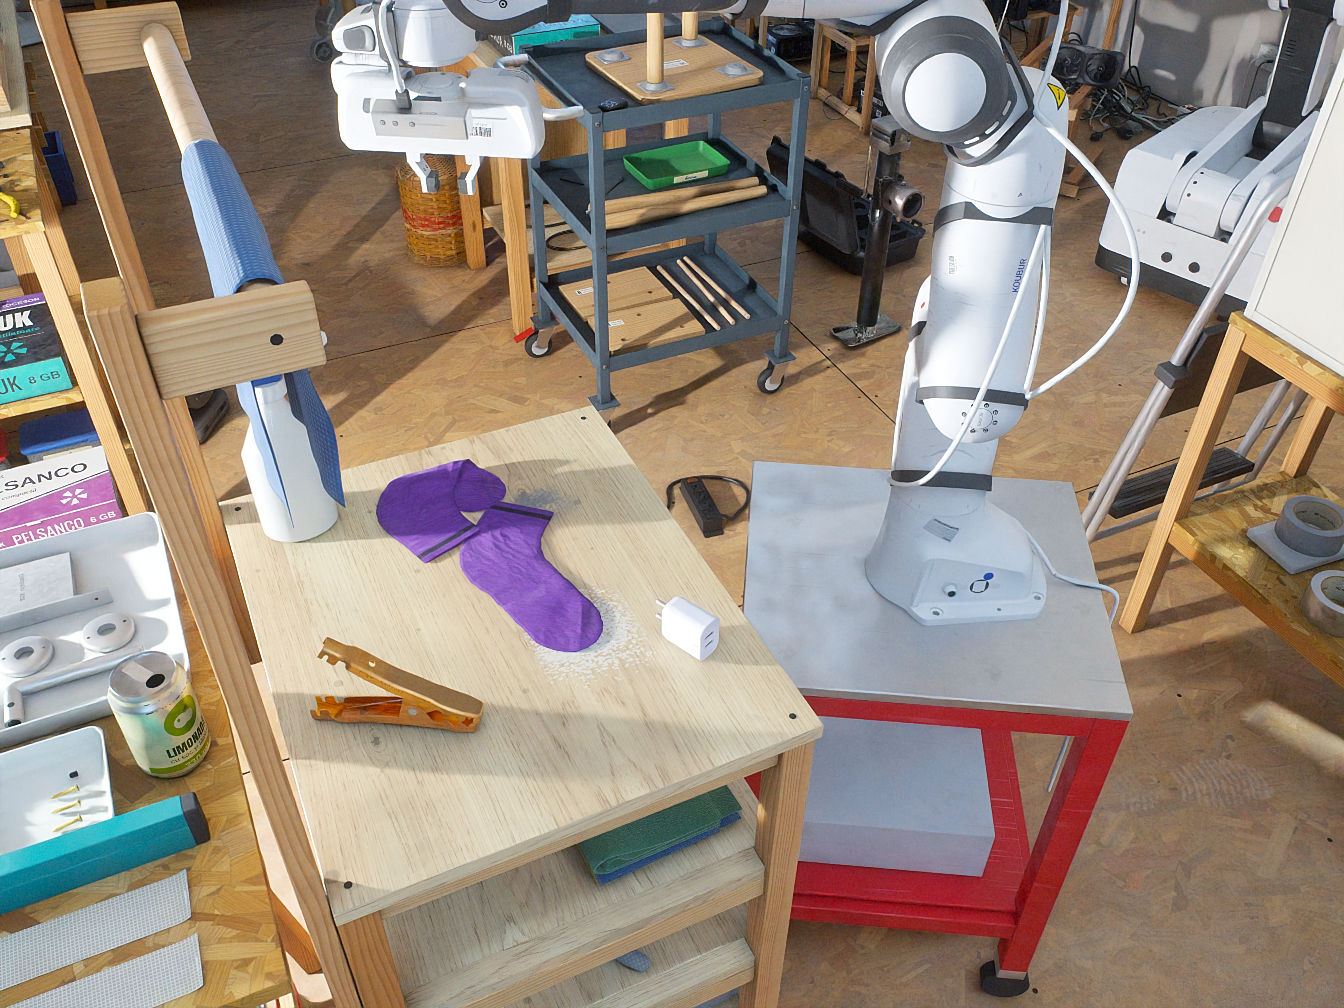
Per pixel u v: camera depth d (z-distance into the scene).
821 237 3.405
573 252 3.130
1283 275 1.799
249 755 0.770
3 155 2.146
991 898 1.634
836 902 1.639
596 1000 1.267
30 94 3.676
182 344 0.590
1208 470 2.344
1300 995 1.760
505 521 1.257
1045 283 1.118
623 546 1.233
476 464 1.337
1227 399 1.968
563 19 0.976
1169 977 1.780
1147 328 3.219
